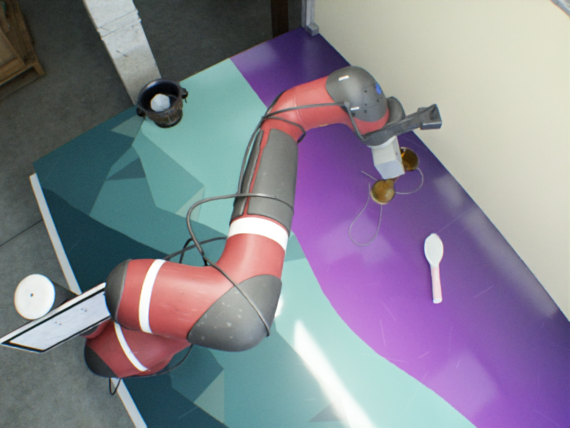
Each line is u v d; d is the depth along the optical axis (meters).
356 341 1.237
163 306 0.525
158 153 1.500
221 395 1.169
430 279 1.316
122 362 0.856
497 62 1.009
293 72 1.656
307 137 1.529
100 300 0.773
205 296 0.531
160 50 2.687
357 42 1.540
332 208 1.415
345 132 1.539
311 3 1.634
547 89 0.912
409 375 1.194
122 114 1.575
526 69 0.938
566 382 1.169
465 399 1.160
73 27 2.817
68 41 2.755
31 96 2.548
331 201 1.425
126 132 1.539
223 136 1.529
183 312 0.525
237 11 2.840
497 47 0.981
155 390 1.169
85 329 0.849
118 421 1.765
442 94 1.282
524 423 1.123
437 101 1.323
